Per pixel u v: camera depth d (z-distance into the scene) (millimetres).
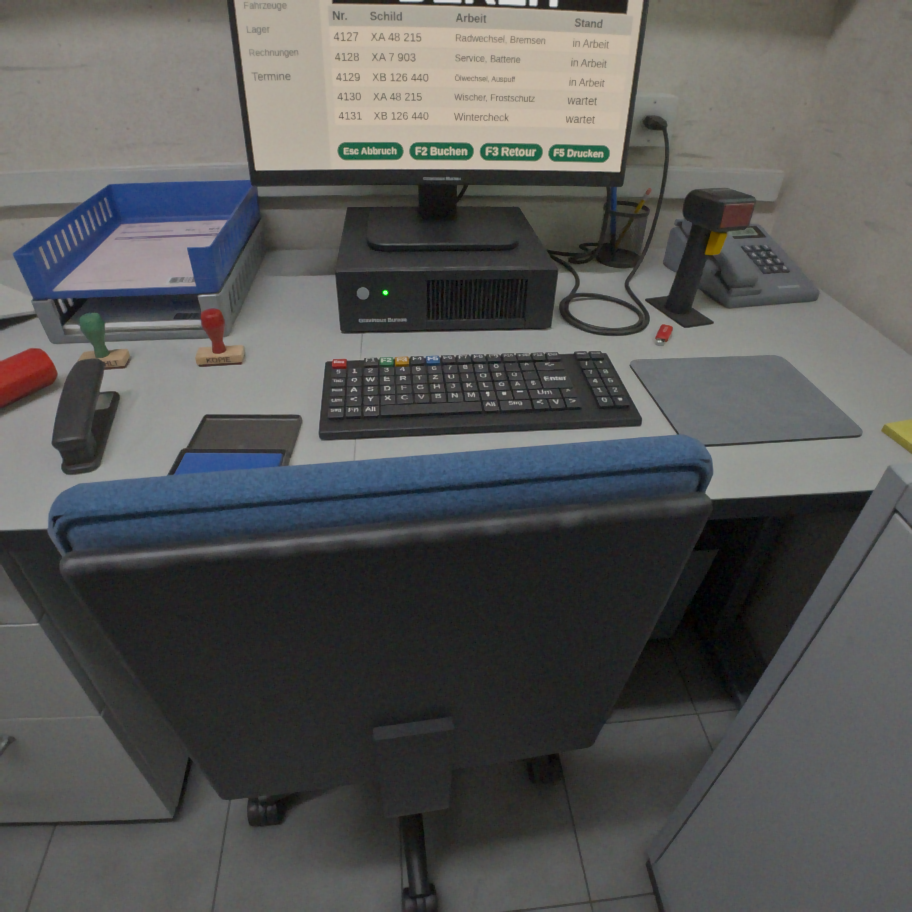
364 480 362
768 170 1116
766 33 982
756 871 628
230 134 1008
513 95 795
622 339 855
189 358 781
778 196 1162
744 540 1164
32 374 677
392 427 649
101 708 767
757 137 1089
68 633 698
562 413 678
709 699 1212
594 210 1150
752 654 1298
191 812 1012
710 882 731
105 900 896
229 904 905
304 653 419
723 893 698
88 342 812
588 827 1015
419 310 830
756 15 964
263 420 669
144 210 1023
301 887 929
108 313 844
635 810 1038
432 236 868
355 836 995
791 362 819
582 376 735
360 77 766
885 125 889
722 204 770
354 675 452
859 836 475
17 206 1022
